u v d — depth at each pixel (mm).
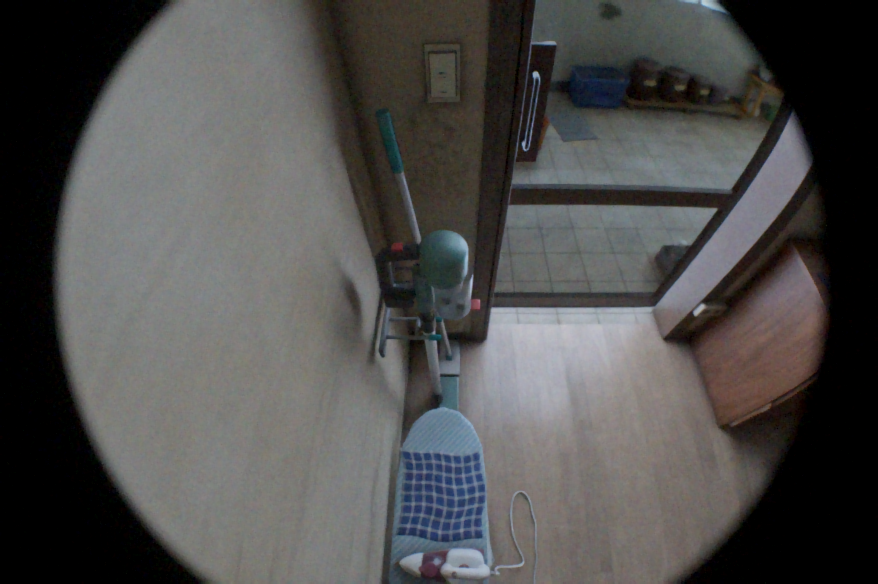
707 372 1411
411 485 1078
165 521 216
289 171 448
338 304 642
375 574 857
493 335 1626
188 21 240
